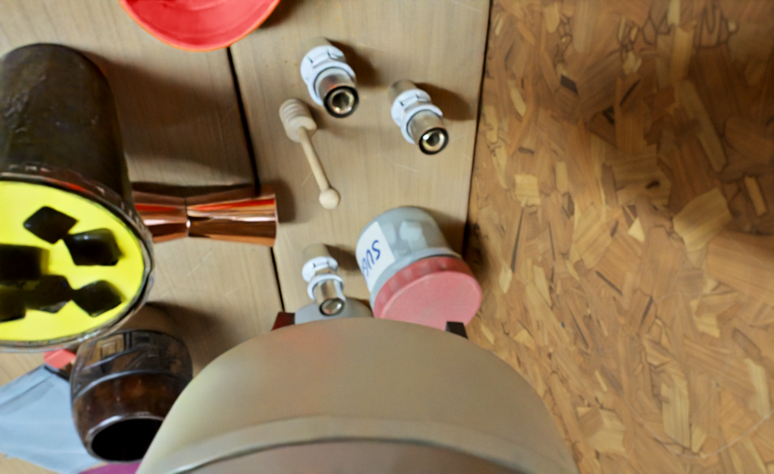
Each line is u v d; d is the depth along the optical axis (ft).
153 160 1.335
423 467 0.179
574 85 1.132
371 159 1.526
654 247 1.011
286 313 0.461
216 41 1.028
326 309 1.538
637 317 1.103
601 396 1.296
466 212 1.779
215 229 1.352
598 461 1.376
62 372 1.667
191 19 1.119
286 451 0.184
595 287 1.219
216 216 1.344
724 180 0.832
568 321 1.363
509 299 1.664
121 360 1.399
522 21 1.264
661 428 1.108
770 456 0.864
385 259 1.542
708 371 0.951
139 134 1.284
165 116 1.276
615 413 1.255
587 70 1.082
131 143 1.292
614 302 1.165
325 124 1.413
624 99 1.001
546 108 1.248
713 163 0.845
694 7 0.815
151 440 1.502
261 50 1.246
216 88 1.270
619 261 1.118
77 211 0.781
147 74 1.205
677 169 0.917
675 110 0.893
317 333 0.339
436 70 1.413
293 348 0.325
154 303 1.619
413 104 1.326
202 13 1.137
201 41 1.031
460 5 1.322
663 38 0.884
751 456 0.900
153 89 1.229
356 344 0.324
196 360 1.828
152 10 1.074
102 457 1.412
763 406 0.855
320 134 1.427
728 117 0.801
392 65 1.367
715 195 0.855
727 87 0.792
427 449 0.187
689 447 1.040
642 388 1.139
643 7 0.909
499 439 0.203
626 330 1.147
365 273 1.623
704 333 0.940
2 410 1.607
